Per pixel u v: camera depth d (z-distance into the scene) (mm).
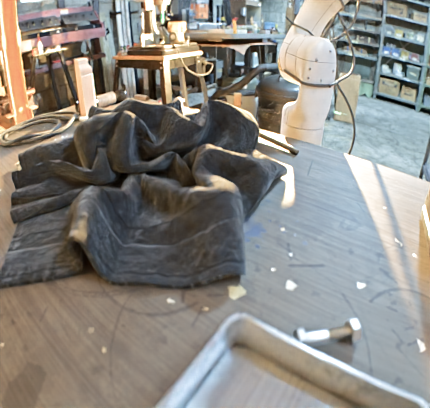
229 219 219
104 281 207
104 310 185
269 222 270
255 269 220
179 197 246
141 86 3636
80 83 531
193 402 133
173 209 254
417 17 3720
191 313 186
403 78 4296
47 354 151
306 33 512
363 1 4319
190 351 163
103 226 217
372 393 114
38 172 272
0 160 403
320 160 388
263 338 148
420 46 4177
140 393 139
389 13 4034
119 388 140
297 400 132
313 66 464
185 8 2032
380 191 319
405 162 2432
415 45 4231
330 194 313
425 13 3851
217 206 225
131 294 198
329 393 133
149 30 1718
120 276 205
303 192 316
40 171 273
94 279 208
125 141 286
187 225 232
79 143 280
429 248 218
